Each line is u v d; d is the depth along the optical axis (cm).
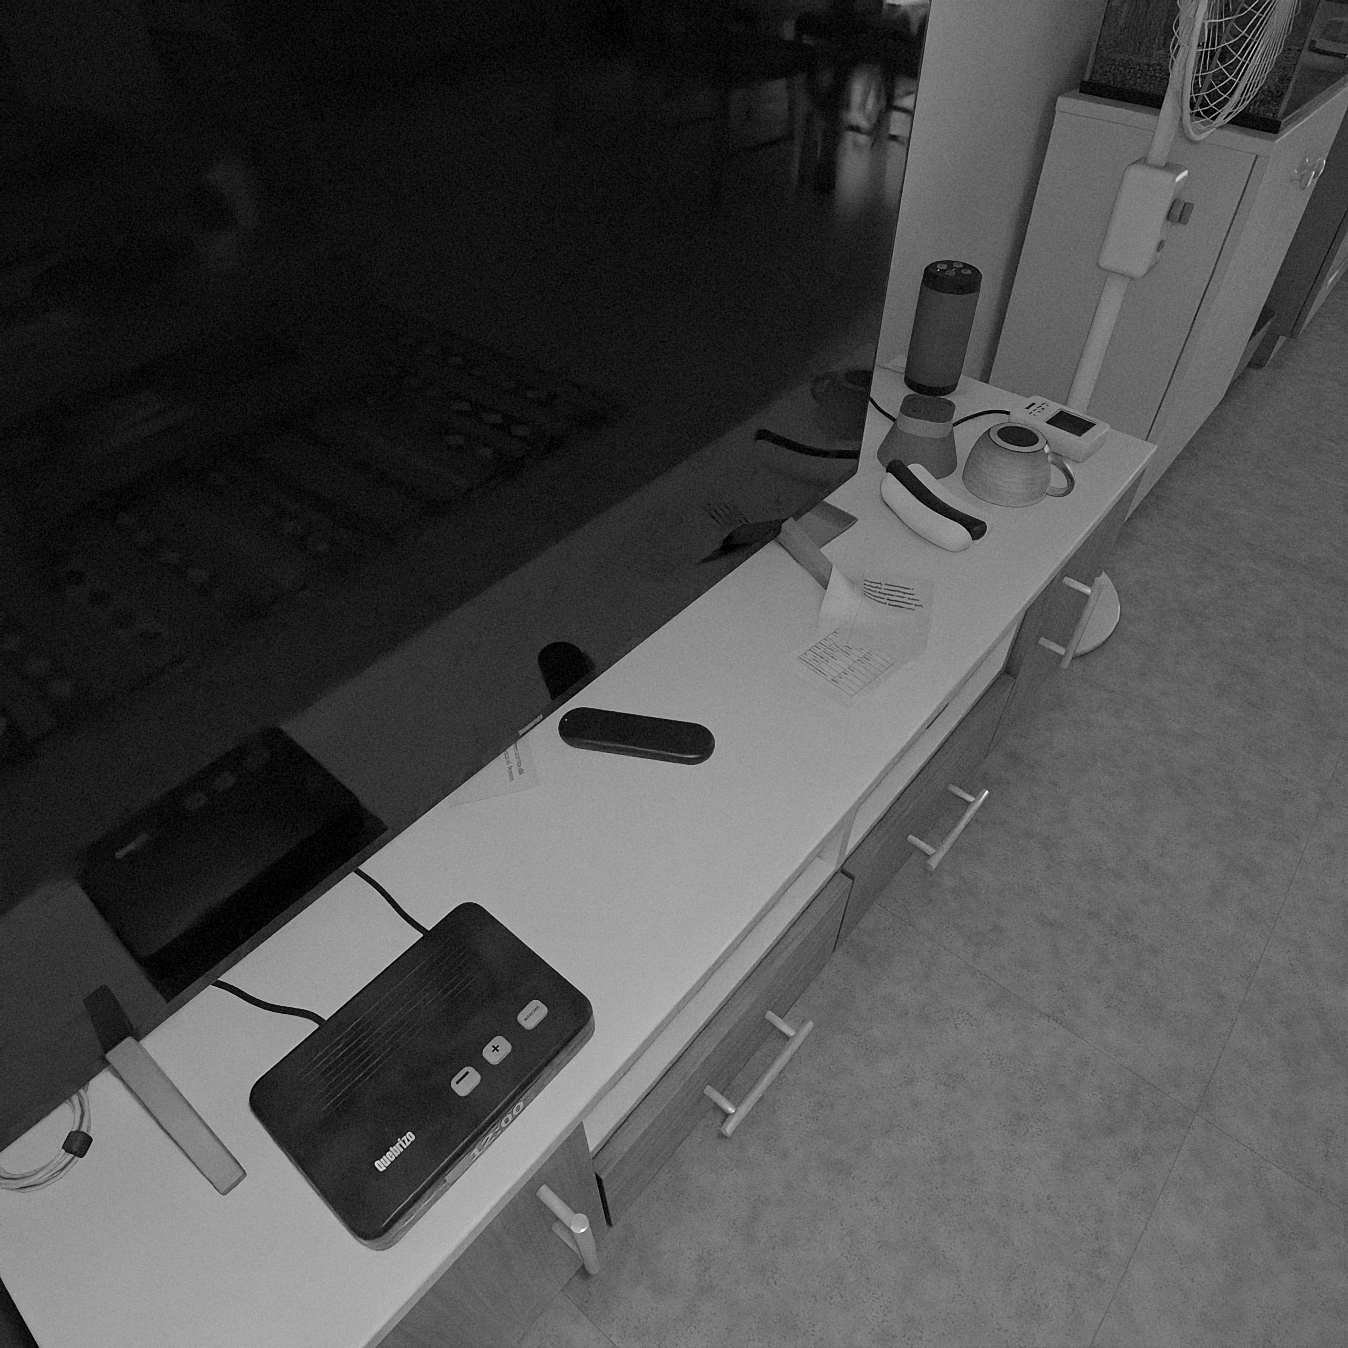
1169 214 113.7
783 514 87.8
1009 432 101.5
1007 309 159.2
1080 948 115.4
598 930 65.5
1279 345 234.6
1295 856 124.6
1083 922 118.0
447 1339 59.1
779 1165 97.6
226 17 31.9
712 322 64.4
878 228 75.9
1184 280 137.2
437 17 38.1
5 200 29.5
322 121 36.6
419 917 66.2
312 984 62.5
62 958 46.4
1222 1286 87.9
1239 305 159.6
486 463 53.9
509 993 58.3
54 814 42.2
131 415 36.5
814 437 85.2
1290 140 127.1
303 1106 53.1
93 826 44.3
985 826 129.1
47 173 30.0
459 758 65.9
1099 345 129.3
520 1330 74.1
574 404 57.4
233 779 50.1
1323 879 121.8
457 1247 51.2
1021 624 104.5
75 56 28.9
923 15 65.9
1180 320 140.9
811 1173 97.0
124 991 50.9
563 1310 87.9
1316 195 201.9
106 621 39.9
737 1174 97.0
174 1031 59.9
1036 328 157.6
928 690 82.1
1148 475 165.3
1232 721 142.8
